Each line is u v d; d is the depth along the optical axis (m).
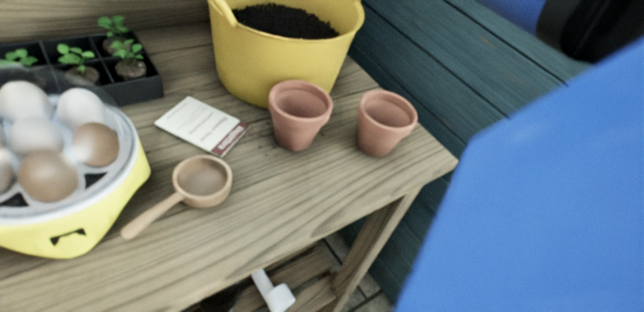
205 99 0.639
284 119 0.539
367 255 0.899
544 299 0.059
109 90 0.554
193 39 0.748
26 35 0.628
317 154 0.613
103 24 0.585
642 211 0.061
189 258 0.450
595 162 0.077
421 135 0.704
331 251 1.501
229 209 0.507
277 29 0.673
